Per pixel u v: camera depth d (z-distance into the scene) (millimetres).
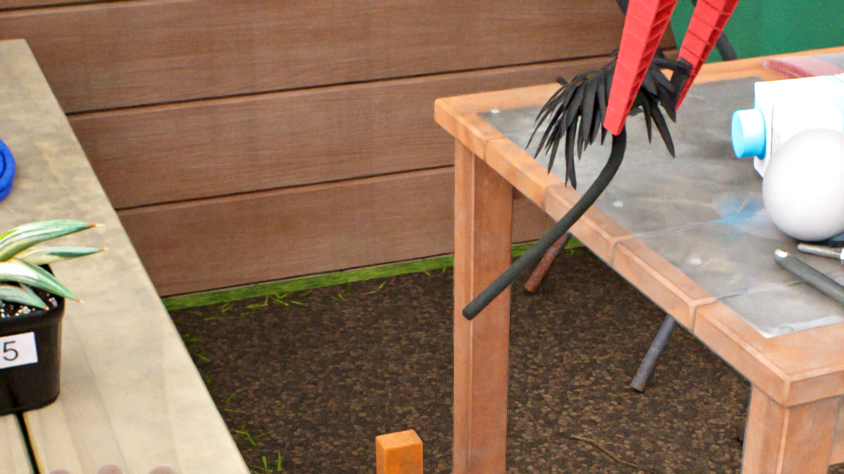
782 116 927
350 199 2353
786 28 1916
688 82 857
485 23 2293
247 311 2286
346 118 2283
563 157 1018
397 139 2333
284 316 2275
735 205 953
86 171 1570
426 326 2257
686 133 1063
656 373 2148
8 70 1844
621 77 810
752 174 999
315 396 2072
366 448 1959
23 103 1744
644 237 908
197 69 2157
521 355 2185
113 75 2115
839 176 863
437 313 2294
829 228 875
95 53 2090
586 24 2360
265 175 2278
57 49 2068
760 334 803
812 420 802
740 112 967
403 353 2183
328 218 2354
